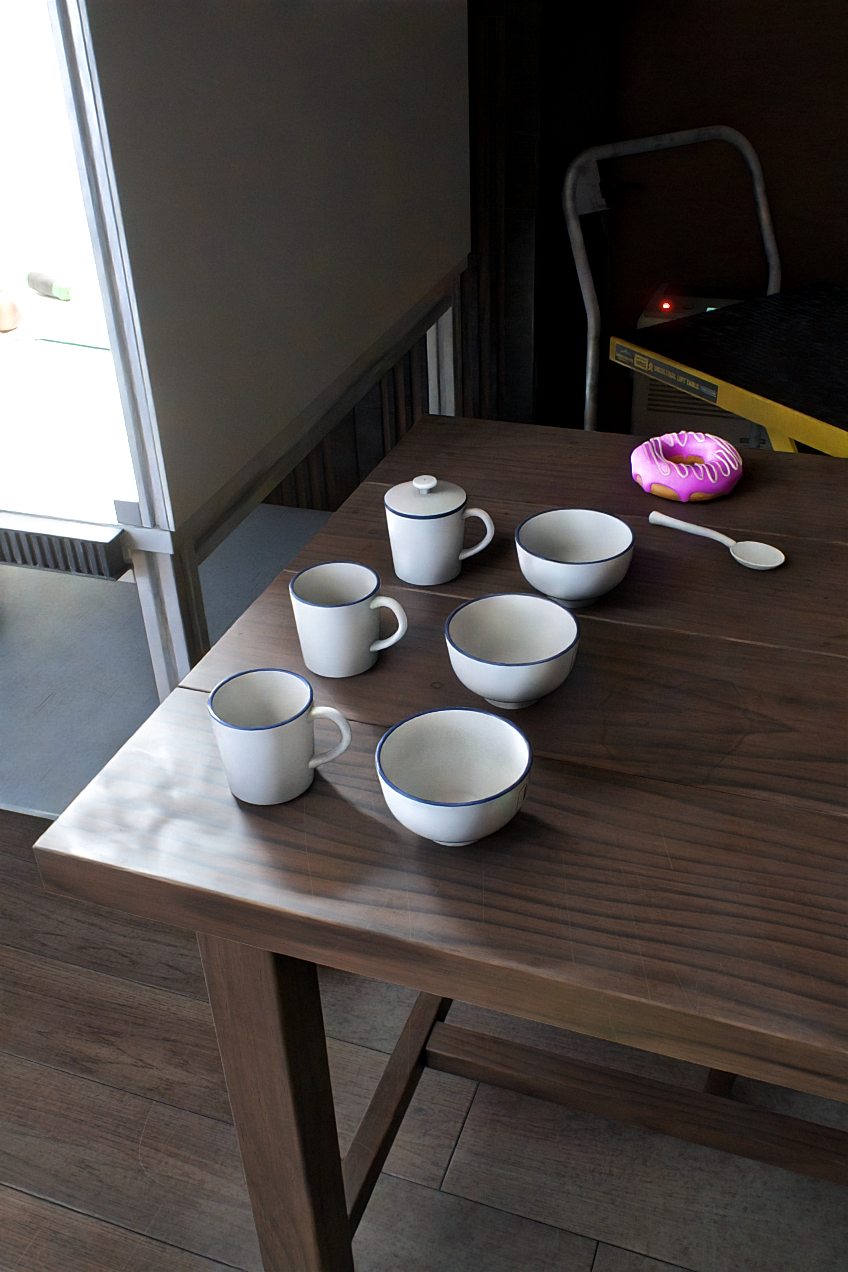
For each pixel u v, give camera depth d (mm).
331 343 1436
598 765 782
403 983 681
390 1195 1321
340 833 736
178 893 709
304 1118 905
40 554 1170
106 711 1710
